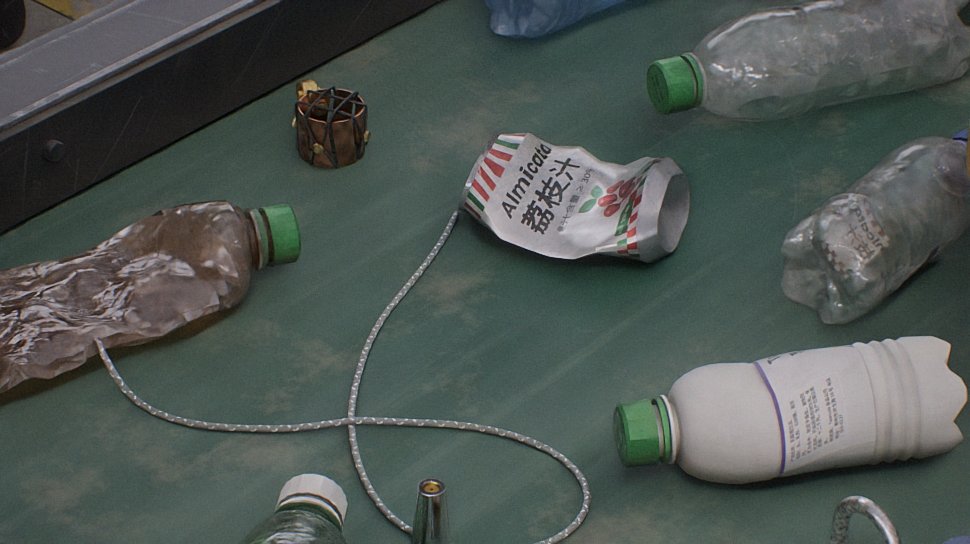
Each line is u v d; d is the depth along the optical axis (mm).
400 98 1620
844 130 1601
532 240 1474
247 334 1420
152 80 1531
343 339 1418
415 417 1365
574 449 1347
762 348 1420
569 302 1450
